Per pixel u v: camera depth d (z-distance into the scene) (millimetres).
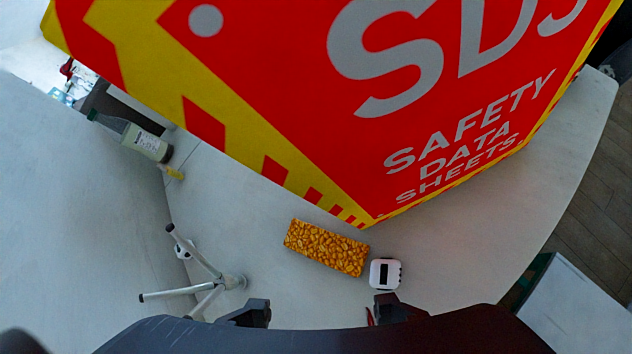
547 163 192
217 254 375
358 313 242
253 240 351
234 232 375
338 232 294
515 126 148
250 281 325
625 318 141
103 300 230
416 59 70
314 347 79
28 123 264
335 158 113
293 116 81
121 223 374
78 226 274
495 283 184
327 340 83
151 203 504
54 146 310
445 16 56
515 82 94
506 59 77
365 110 88
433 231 240
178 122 67
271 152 95
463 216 229
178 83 55
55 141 318
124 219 389
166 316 96
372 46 62
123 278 292
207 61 53
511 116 129
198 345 76
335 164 119
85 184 344
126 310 252
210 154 491
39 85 1677
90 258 259
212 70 56
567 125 186
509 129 149
